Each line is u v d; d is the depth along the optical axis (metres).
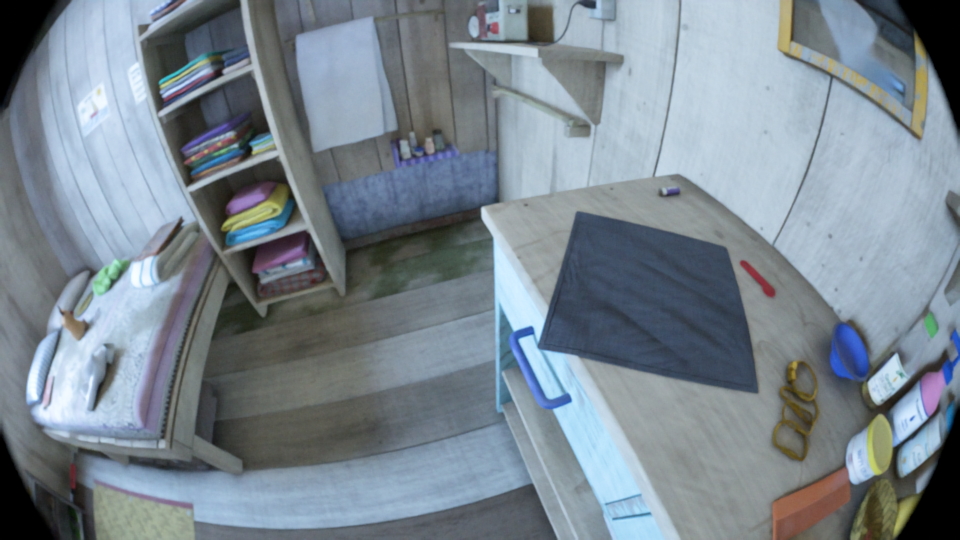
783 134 0.308
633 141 0.700
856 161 0.181
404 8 1.038
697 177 0.542
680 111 0.521
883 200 0.145
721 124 0.433
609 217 0.461
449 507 0.804
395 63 1.211
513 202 0.503
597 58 0.594
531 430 0.693
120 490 0.499
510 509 0.790
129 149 0.844
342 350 1.280
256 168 1.290
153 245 0.915
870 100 0.110
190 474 0.749
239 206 1.092
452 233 1.856
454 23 1.149
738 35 0.299
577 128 0.838
